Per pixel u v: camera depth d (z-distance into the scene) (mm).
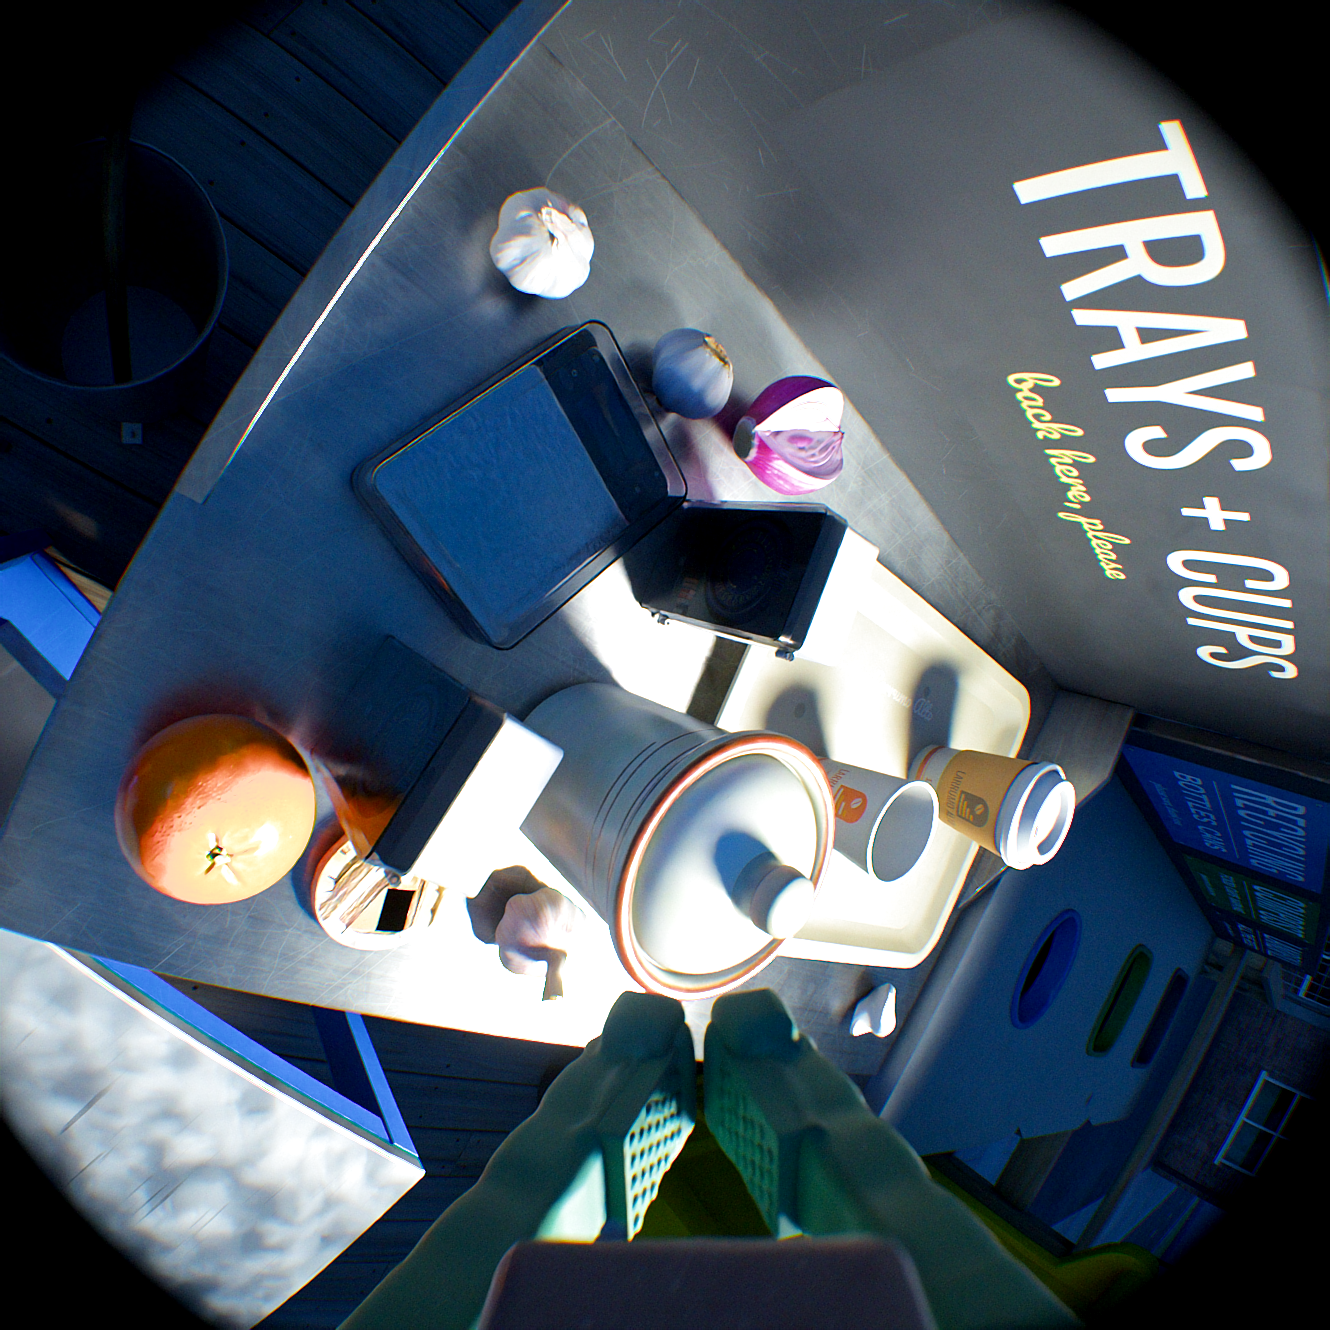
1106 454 393
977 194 281
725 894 281
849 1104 116
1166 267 261
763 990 142
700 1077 1747
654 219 370
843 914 622
